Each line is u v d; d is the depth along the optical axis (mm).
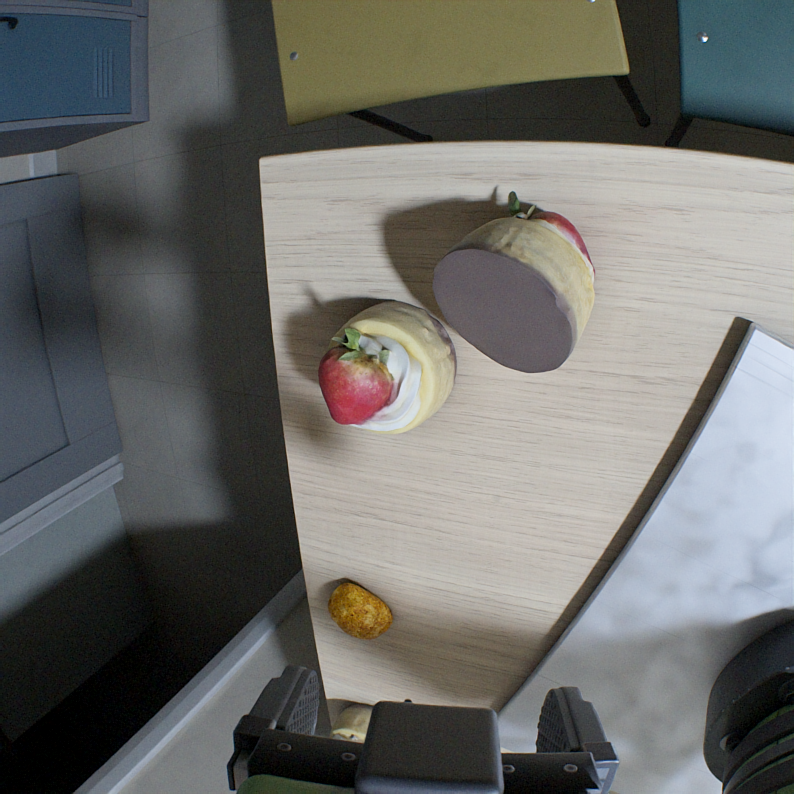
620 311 319
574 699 185
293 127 1149
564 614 407
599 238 310
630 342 323
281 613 1061
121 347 1608
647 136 883
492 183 324
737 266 281
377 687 525
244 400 1467
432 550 436
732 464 306
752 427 294
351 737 512
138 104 1244
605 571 381
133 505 1862
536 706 435
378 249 369
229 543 1701
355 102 620
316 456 449
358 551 467
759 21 405
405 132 931
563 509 379
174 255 1403
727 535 321
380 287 377
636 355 324
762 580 319
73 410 1565
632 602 365
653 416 332
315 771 134
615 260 310
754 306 284
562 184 307
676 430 328
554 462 370
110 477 1772
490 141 317
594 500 367
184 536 1791
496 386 369
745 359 284
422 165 337
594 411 347
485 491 399
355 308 390
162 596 2004
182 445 1633
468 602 440
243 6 1082
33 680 1541
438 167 333
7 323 1334
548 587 405
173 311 1468
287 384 436
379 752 116
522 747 461
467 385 377
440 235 349
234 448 1543
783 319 278
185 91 1221
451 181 333
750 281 280
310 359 420
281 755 139
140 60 1207
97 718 3091
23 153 1337
